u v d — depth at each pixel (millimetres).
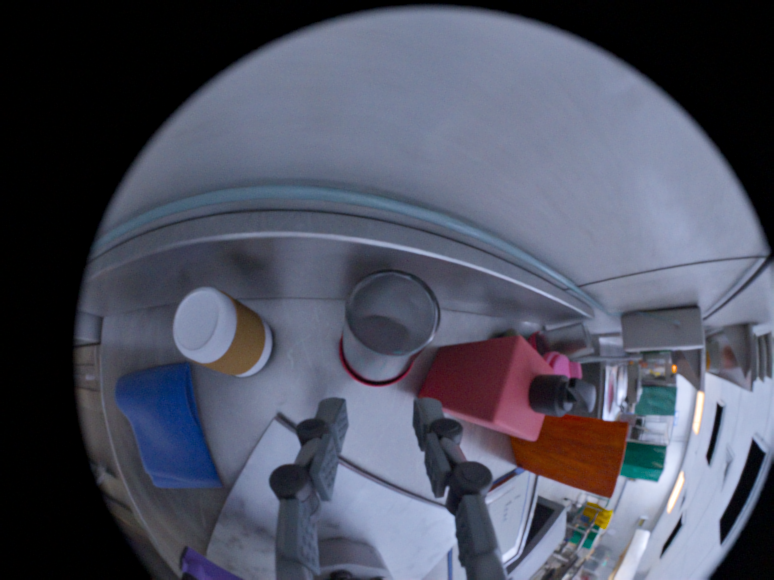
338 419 77
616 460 165
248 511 119
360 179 72
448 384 206
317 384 191
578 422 207
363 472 209
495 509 317
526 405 151
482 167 67
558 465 256
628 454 2419
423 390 242
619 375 811
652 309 245
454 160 64
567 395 129
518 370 152
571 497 2838
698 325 147
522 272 175
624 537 3132
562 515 657
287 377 176
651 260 104
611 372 716
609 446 173
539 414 162
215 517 98
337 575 115
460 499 51
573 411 789
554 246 132
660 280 131
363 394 216
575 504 2845
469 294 209
